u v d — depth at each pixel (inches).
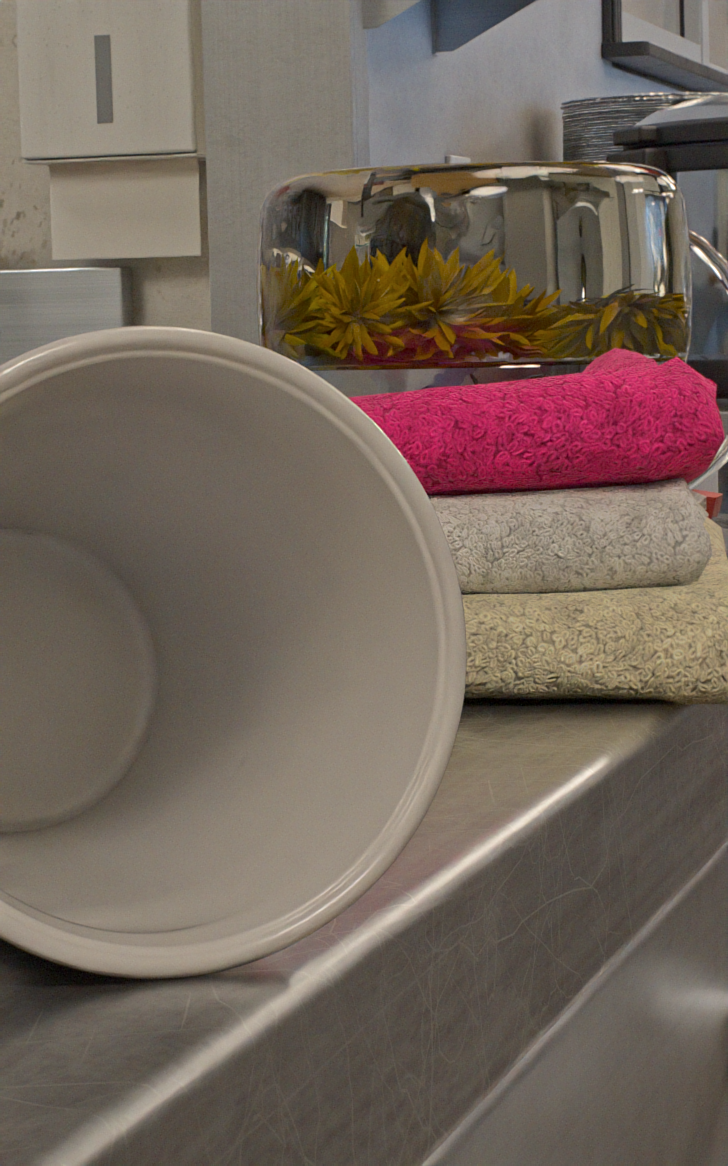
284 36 113.26
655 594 21.99
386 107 118.17
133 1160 11.09
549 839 17.69
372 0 113.71
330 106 112.97
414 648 13.90
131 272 154.65
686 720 22.01
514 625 21.77
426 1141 15.06
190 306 153.98
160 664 16.82
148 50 147.94
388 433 22.16
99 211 152.16
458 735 20.51
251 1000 12.77
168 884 14.32
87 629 16.79
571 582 22.20
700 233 126.66
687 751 22.05
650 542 22.10
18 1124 10.87
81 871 15.07
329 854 13.71
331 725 14.51
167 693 16.71
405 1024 14.67
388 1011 14.38
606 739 20.13
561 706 21.86
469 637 21.73
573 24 150.84
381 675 14.15
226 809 15.08
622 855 19.77
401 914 14.74
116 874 14.83
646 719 21.12
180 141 147.91
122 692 16.86
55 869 15.22
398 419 22.23
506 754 19.58
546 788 18.18
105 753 16.80
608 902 19.34
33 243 156.47
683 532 22.13
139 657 16.90
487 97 133.85
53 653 16.71
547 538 22.11
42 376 13.08
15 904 13.01
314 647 14.83
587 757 19.36
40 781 16.65
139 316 154.96
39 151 150.44
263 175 114.14
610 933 19.40
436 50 125.07
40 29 149.70
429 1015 15.10
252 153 114.19
